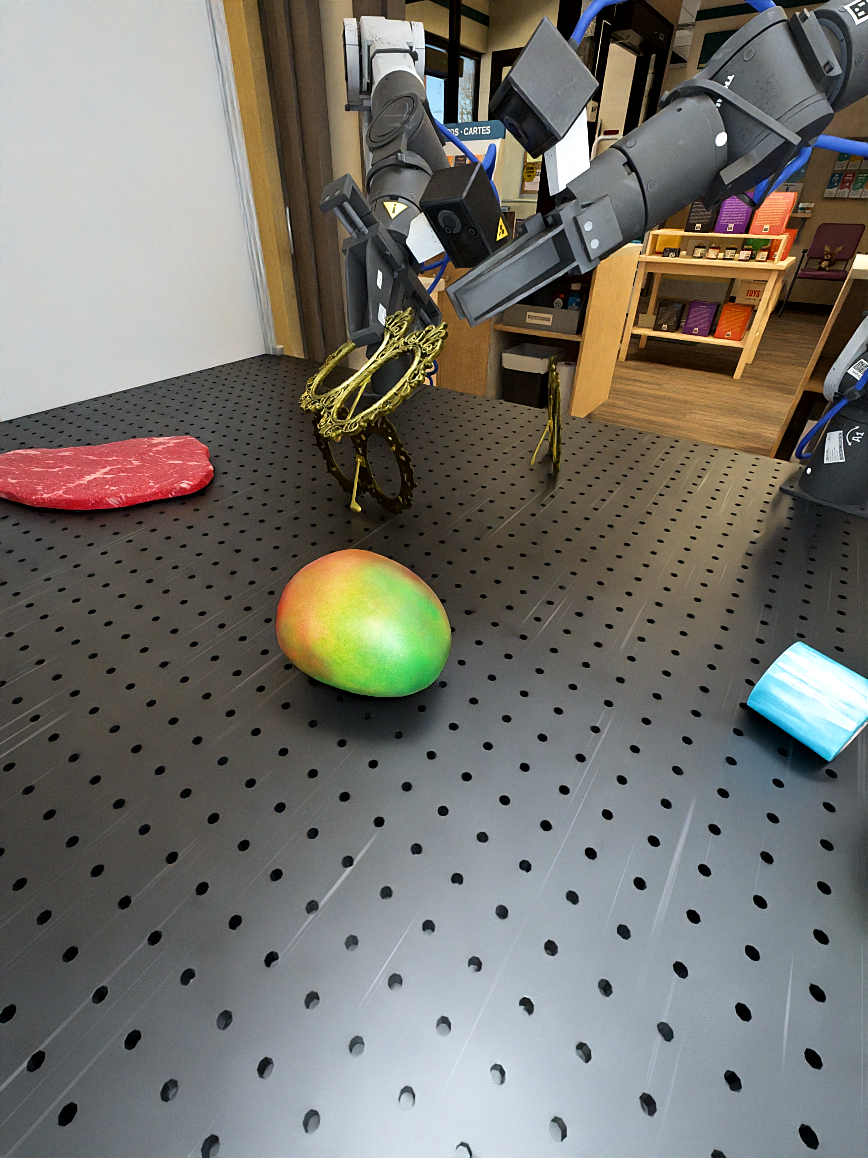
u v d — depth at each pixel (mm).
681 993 219
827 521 537
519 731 325
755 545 500
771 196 3307
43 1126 187
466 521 534
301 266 1333
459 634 397
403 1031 208
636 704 343
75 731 324
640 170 318
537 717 334
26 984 220
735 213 3447
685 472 631
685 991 219
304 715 334
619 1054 203
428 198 390
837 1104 192
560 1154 182
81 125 717
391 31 551
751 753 313
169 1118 188
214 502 565
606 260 2383
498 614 416
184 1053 203
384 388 846
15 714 334
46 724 328
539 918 241
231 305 992
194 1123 187
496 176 4289
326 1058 202
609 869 259
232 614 414
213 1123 187
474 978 222
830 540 508
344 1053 203
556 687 354
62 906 244
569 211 300
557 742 319
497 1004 215
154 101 777
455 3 3986
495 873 257
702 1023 211
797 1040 207
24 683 355
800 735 303
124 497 542
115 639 391
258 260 985
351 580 313
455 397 862
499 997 217
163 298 886
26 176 689
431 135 460
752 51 300
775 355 4496
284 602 324
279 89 1130
